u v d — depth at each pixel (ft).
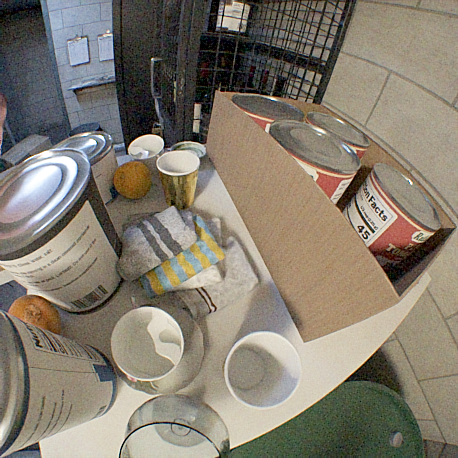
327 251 0.623
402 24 0.758
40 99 6.942
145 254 0.836
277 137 0.857
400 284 0.620
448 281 1.077
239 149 1.074
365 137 1.218
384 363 1.758
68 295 0.600
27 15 3.312
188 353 0.748
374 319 0.964
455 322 0.976
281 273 0.892
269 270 0.985
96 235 0.621
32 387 0.202
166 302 0.897
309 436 0.835
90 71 4.749
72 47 3.693
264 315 0.929
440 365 1.045
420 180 1.235
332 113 1.484
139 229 0.951
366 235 0.915
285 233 0.826
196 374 0.683
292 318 0.848
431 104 0.908
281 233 0.852
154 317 0.639
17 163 3.998
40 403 0.203
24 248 0.364
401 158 1.356
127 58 2.498
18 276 0.424
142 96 3.218
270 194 0.882
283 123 1.004
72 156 0.601
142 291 0.871
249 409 0.643
